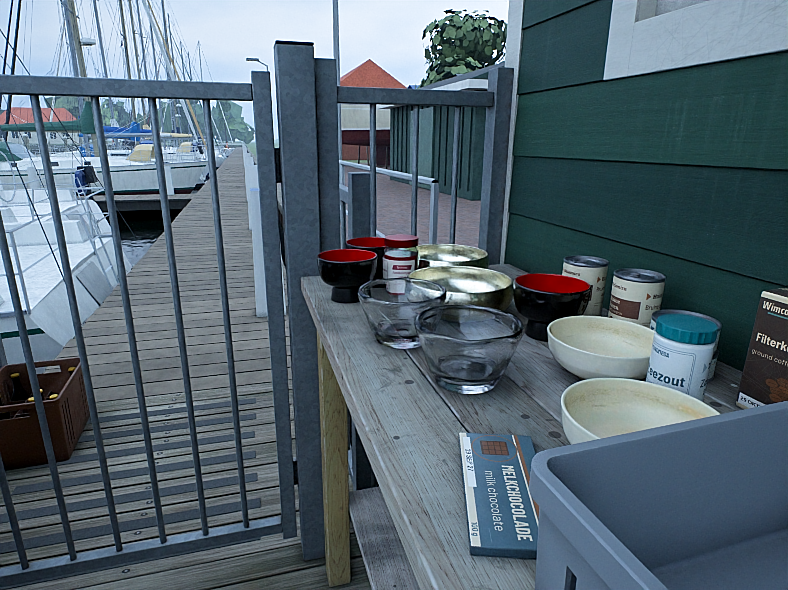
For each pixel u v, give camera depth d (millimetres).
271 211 1165
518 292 792
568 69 1019
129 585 1356
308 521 1398
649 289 751
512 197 1272
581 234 1024
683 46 753
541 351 764
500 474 465
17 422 1781
